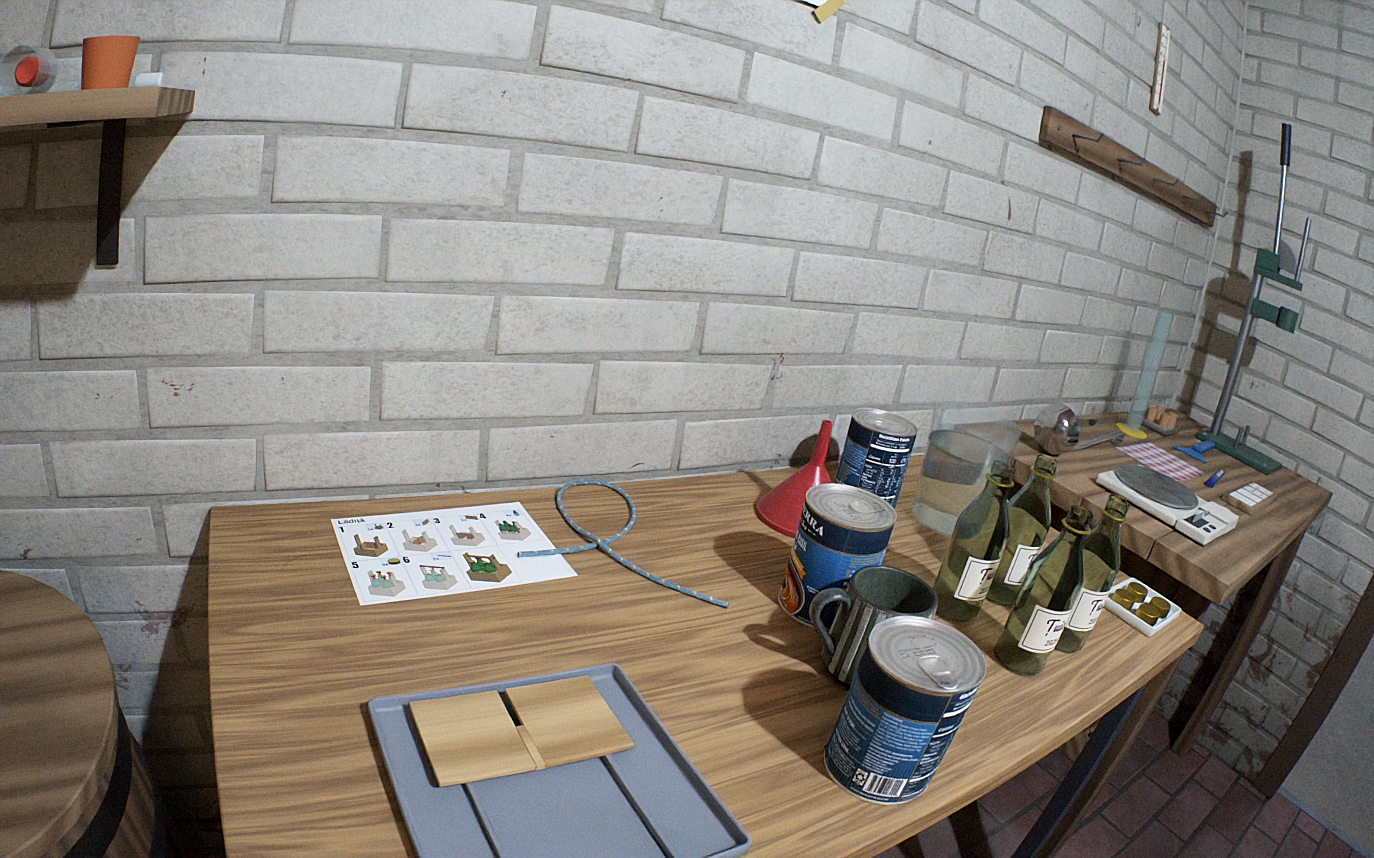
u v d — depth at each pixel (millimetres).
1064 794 881
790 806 477
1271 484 1246
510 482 868
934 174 1008
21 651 435
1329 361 1320
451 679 544
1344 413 1283
